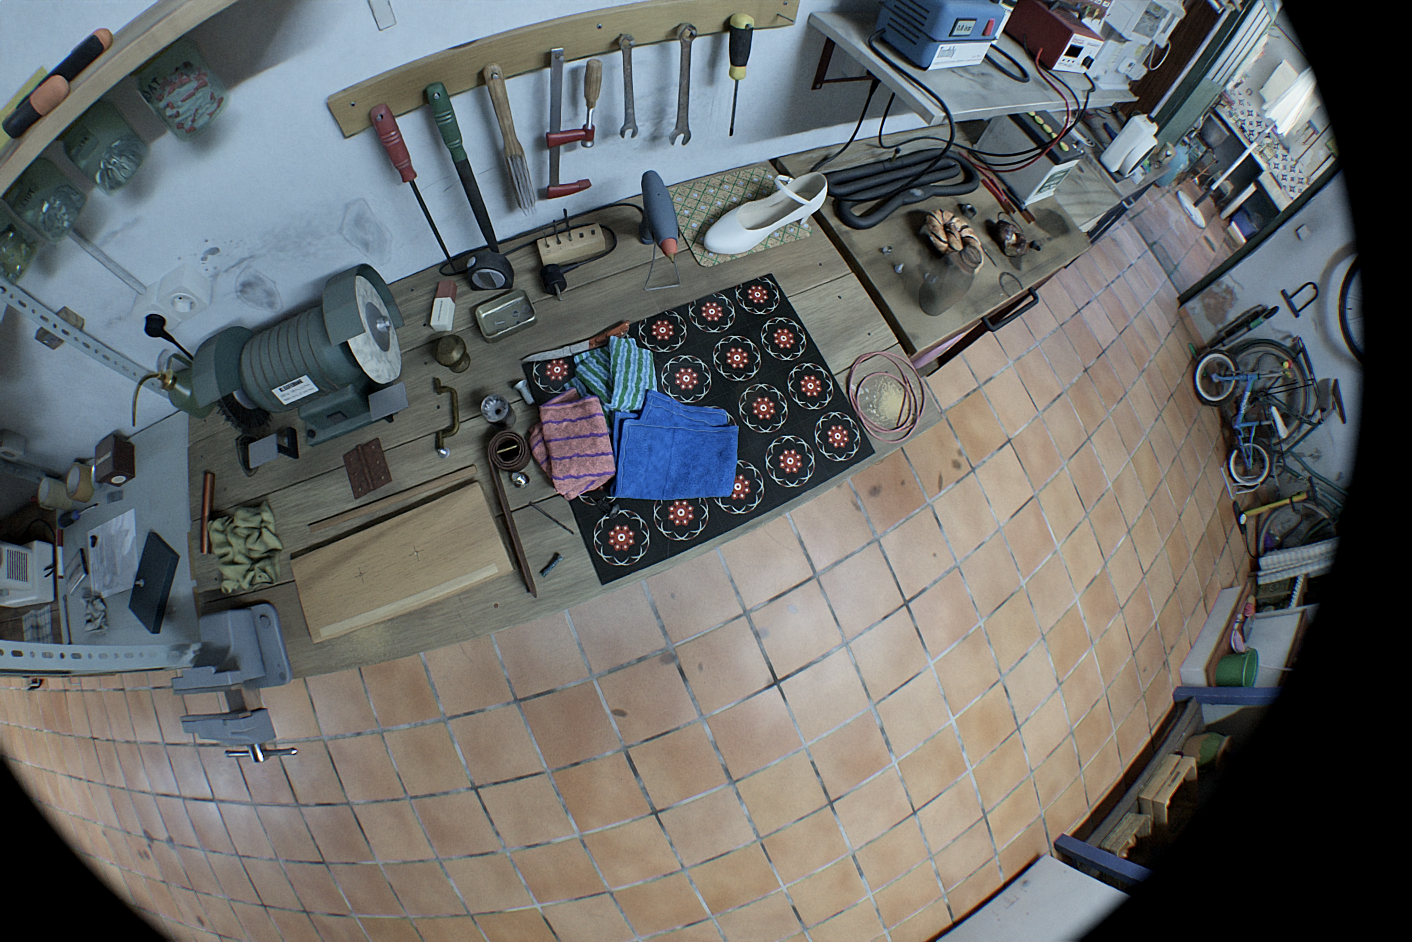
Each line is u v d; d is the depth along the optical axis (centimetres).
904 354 68.2
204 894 55.8
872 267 75.6
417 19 42.6
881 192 81.0
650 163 79.9
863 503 140.2
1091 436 142.8
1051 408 150.1
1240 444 112.5
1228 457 121.2
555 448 59.0
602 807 100.1
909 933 61.5
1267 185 147.8
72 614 50.2
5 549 42.5
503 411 62.8
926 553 130.8
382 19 40.3
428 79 48.5
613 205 81.6
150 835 63.4
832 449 61.7
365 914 71.2
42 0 13.9
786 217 73.9
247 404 52.1
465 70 49.6
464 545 55.9
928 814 87.6
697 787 102.5
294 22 35.5
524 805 99.9
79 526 60.2
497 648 123.8
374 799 96.6
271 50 36.6
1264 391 100.7
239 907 58.1
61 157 27.5
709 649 122.8
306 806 91.1
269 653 47.6
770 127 81.9
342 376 53.4
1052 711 95.9
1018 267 75.9
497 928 75.0
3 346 35.5
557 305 73.2
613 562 56.2
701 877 86.4
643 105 67.7
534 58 52.0
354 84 45.5
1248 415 120.2
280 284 66.2
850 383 65.6
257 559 52.6
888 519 137.1
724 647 122.9
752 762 105.3
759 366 67.6
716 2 52.7
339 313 48.3
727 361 68.1
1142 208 210.8
